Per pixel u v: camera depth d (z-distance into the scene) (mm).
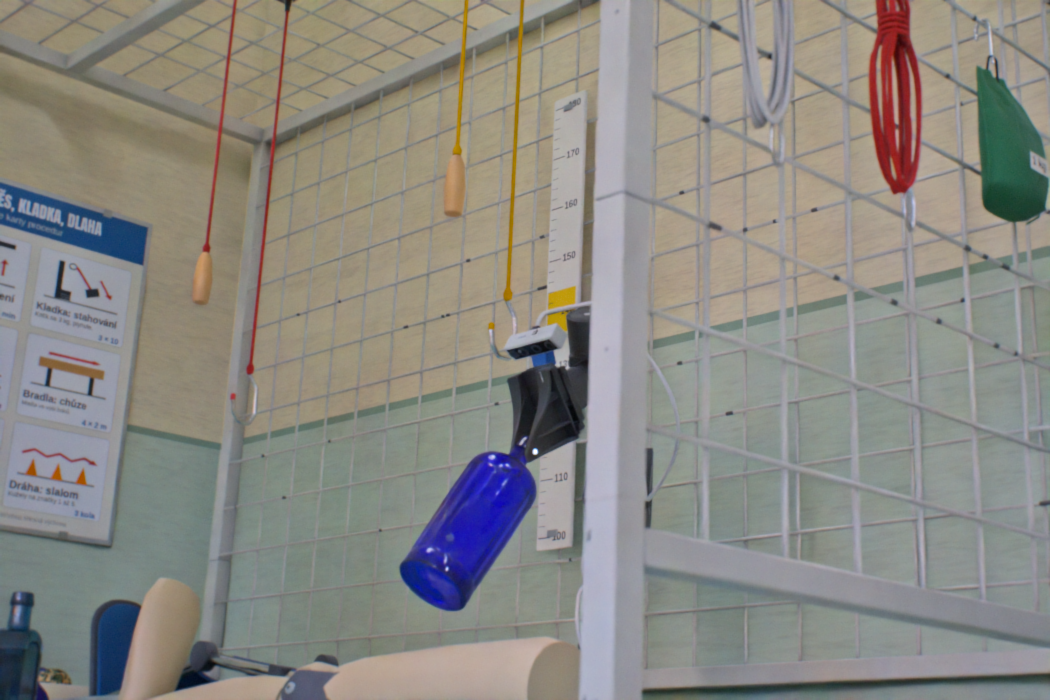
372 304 3268
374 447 3139
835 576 1407
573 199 2836
